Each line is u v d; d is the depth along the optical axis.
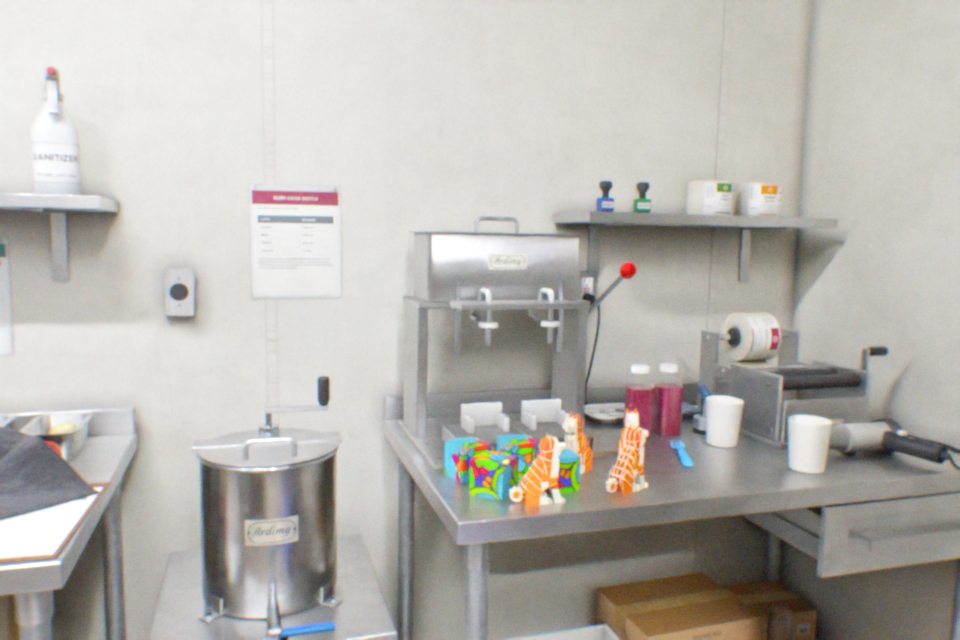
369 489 1.887
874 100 1.903
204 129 1.677
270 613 1.369
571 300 1.696
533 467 1.273
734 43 2.046
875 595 1.925
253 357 1.765
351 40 1.748
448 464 1.404
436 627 1.985
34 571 1.007
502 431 1.567
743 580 2.267
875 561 1.454
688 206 1.950
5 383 1.618
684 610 1.897
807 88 2.130
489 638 2.035
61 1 1.567
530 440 1.427
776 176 2.135
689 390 2.068
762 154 2.113
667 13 1.977
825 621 2.097
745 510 1.343
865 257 1.939
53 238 1.609
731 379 1.802
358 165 1.786
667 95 2.005
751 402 1.731
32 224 1.598
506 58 1.862
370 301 1.832
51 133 1.464
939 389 1.736
